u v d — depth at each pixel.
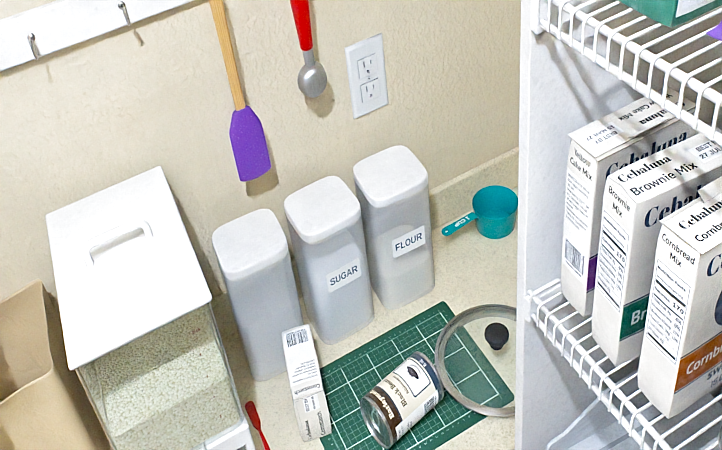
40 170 1.002
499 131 1.387
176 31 1.004
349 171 1.259
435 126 1.305
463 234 1.381
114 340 0.807
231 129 1.049
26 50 0.907
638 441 0.731
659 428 1.005
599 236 0.754
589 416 0.974
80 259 0.916
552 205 0.814
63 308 0.856
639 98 0.801
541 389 0.979
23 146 0.976
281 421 1.133
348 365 1.190
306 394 1.042
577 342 0.792
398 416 1.032
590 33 0.720
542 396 0.989
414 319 1.241
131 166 1.063
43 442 0.942
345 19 1.120
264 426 1.131
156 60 1.009
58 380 0.908
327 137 1.204
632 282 0.698
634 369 1.078
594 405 0.967
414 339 1.210
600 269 0.733
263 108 1.123
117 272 0.889
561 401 1.019
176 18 0.996
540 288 0.869
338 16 1.112
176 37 1.008
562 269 0.823
